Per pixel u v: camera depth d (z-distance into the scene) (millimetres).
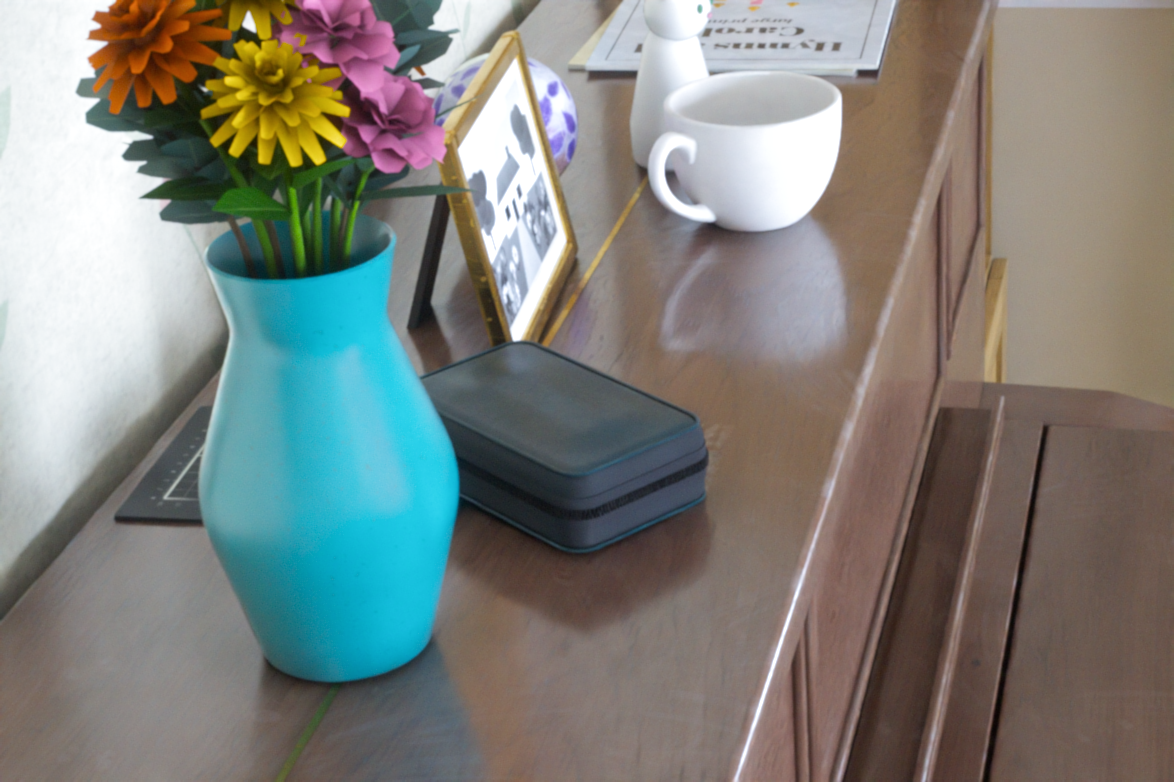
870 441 1583
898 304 1511
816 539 1231
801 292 1505
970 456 1905
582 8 2081
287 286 1042
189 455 1349
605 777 1048
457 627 1169
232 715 1112
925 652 1652
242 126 969
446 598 1194
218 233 1504
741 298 1502
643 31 1983
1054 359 3356
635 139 1709
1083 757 1812
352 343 1068
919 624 1685
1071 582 2040
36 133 1266
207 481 1100
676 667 1124
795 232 1594
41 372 1283
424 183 1721
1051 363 3360
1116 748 1820
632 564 1213
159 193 1031
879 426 1624
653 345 1448
